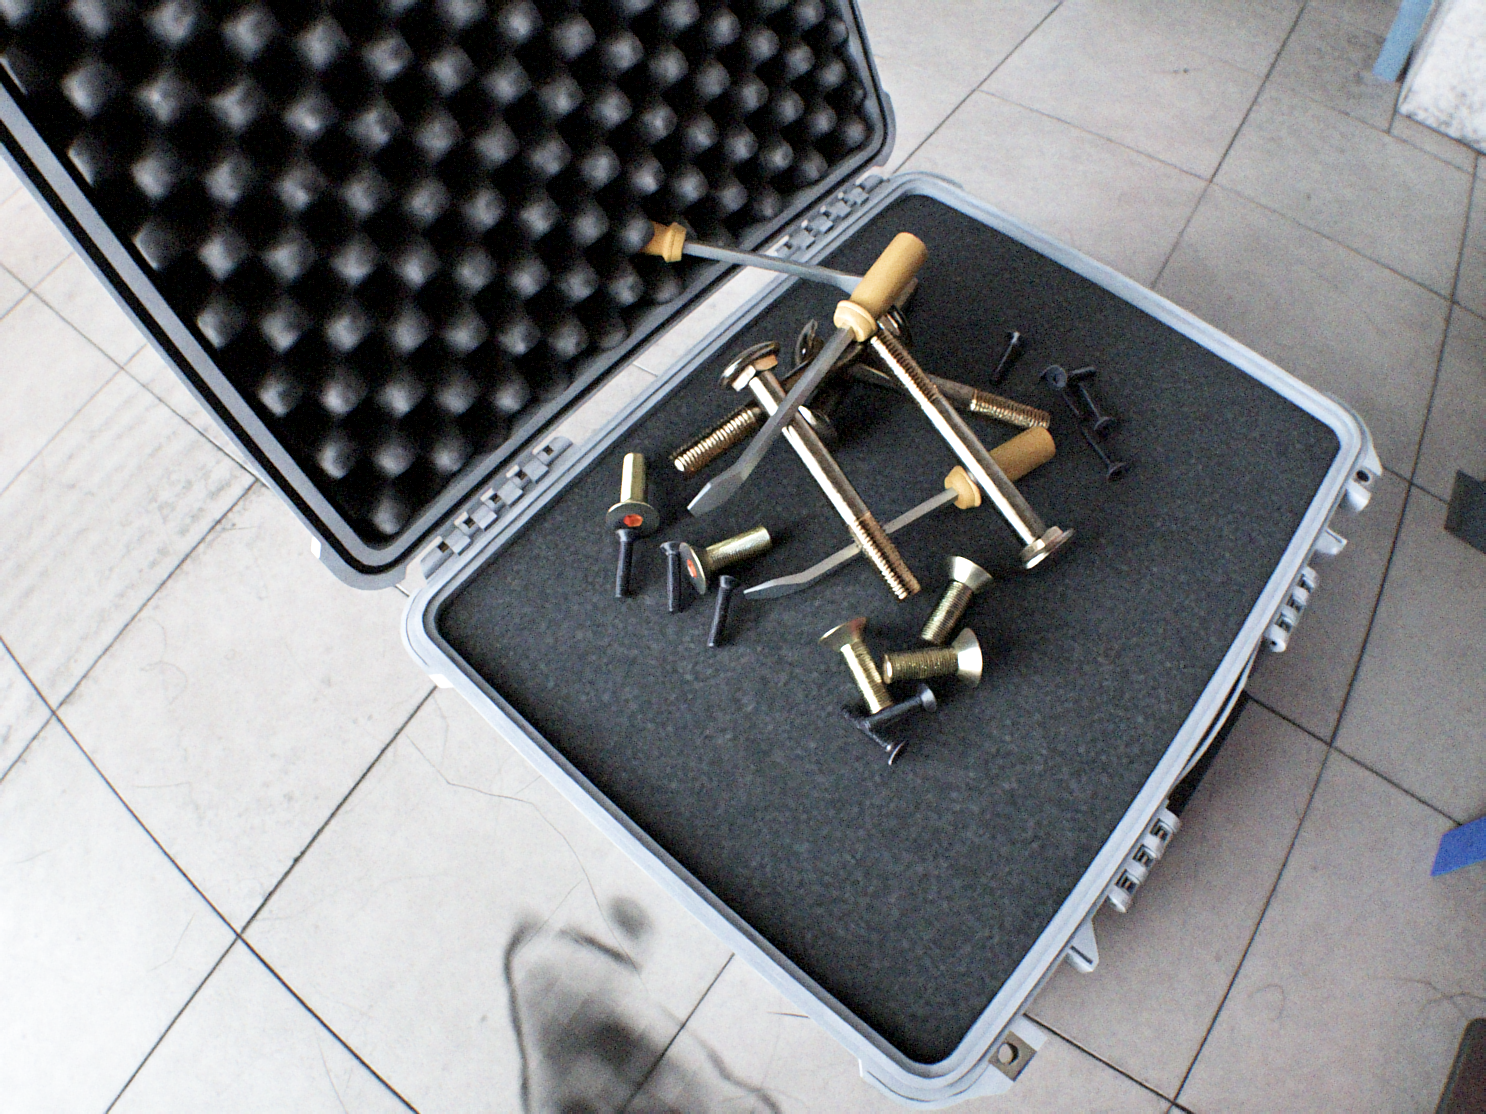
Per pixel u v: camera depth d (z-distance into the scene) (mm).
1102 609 494
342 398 446
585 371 555
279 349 422
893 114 648
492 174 469
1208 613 488
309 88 381
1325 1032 505
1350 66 1003
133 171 339
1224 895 556
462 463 512
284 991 563
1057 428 553
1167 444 543
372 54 391
